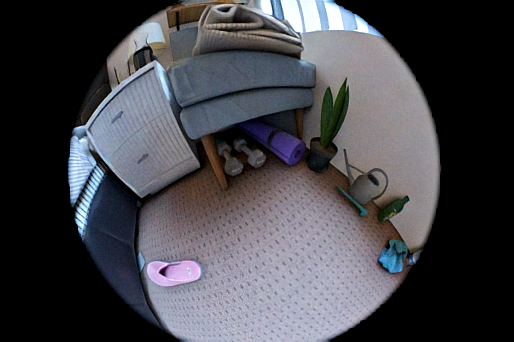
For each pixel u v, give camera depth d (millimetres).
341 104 202
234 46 108
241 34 73
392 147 137
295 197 356
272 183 411
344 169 381
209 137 265
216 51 118
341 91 181
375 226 187
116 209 147
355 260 145
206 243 267
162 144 307
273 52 159
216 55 112
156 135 272
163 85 184
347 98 201
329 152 355
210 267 210
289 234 271
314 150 364
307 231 266
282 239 263
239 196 386
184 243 260
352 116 245
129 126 173
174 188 443
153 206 368
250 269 208
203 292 142
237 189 409
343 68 157
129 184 262
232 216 333
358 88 162
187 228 302
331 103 257
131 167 247
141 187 325
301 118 408
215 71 136
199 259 226
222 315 85
